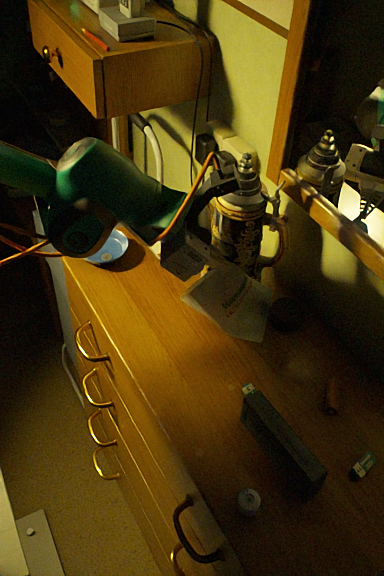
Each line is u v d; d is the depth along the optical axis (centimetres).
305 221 102.3
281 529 78.1
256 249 103.7
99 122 174.8
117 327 103.2
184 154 137.1
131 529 155.8
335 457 86.5
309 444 87.9
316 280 105.0
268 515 79.4
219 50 109.7
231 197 95.8
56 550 149.7
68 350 182.7
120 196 82.8
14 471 166.2
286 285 113.6
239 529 77.8
